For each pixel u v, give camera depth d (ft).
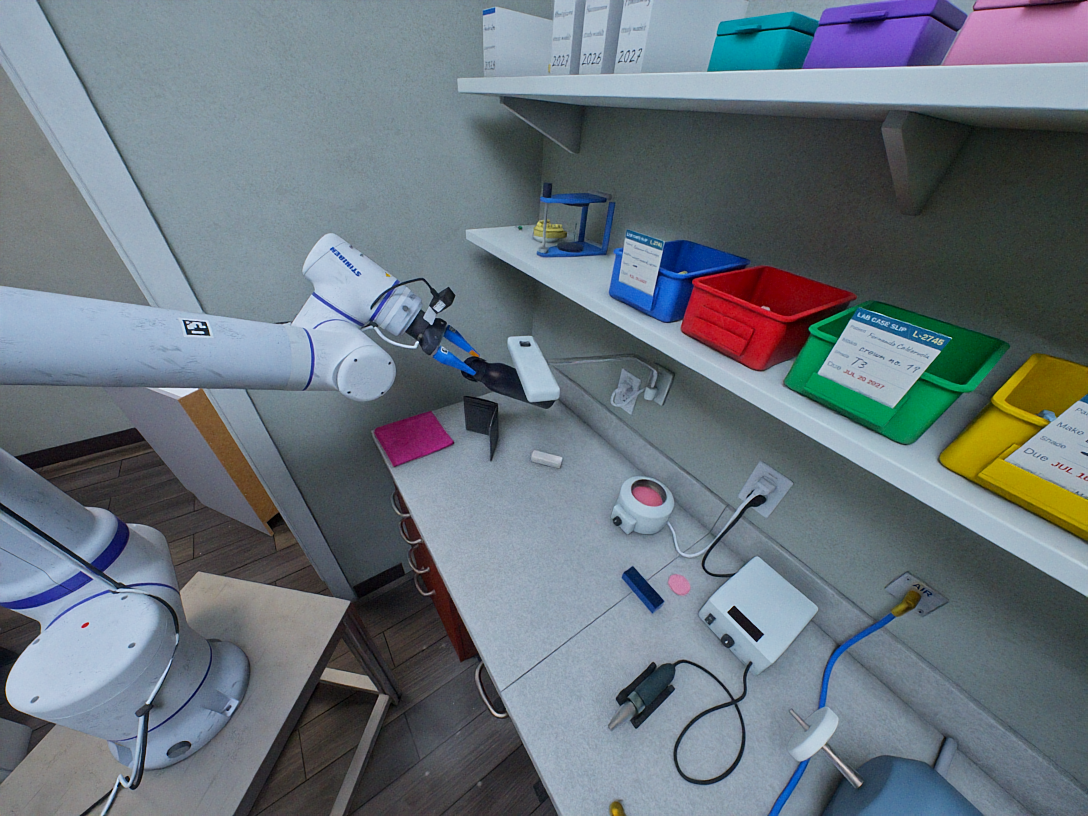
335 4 2.106
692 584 2.605
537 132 3.115
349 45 2.225
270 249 2.544
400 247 3.005
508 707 1.994
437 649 4.785
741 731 1.983
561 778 1.790
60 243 5.306
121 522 2.124
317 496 3.882
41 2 1.628
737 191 2.065
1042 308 1.356
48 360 1.207
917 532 1.881
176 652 1.959
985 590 1.736
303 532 3.993
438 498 3.019
